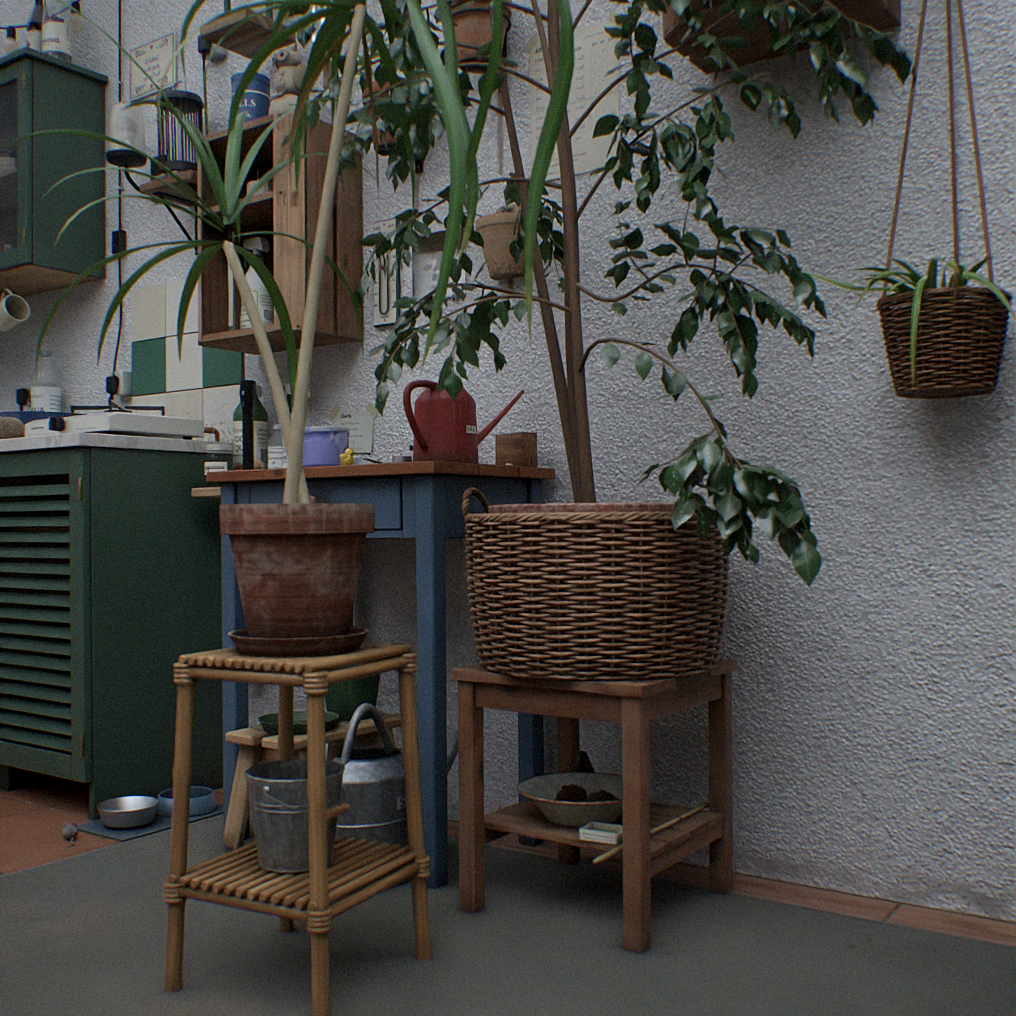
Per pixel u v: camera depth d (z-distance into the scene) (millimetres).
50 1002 1498
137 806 2456
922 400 1859
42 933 1755
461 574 2423
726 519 1600
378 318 2545
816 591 1964
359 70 2006
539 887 1967
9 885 1992
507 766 2352
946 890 1832
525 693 1787
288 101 2518
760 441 2026
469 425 2050
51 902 1901
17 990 1537
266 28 2570
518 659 1745
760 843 2022
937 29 1845
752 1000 1489
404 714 1639
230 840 2201
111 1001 1502
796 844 1984
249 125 2490
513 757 2342
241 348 2681
